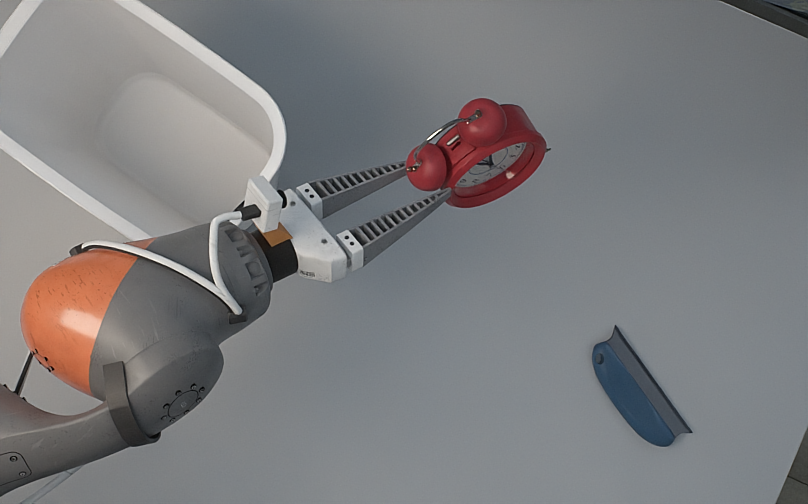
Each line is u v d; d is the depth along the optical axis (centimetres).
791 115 144.8
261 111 117.1
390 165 113.3
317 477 143.1
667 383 143.5
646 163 144.6
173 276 96.6
